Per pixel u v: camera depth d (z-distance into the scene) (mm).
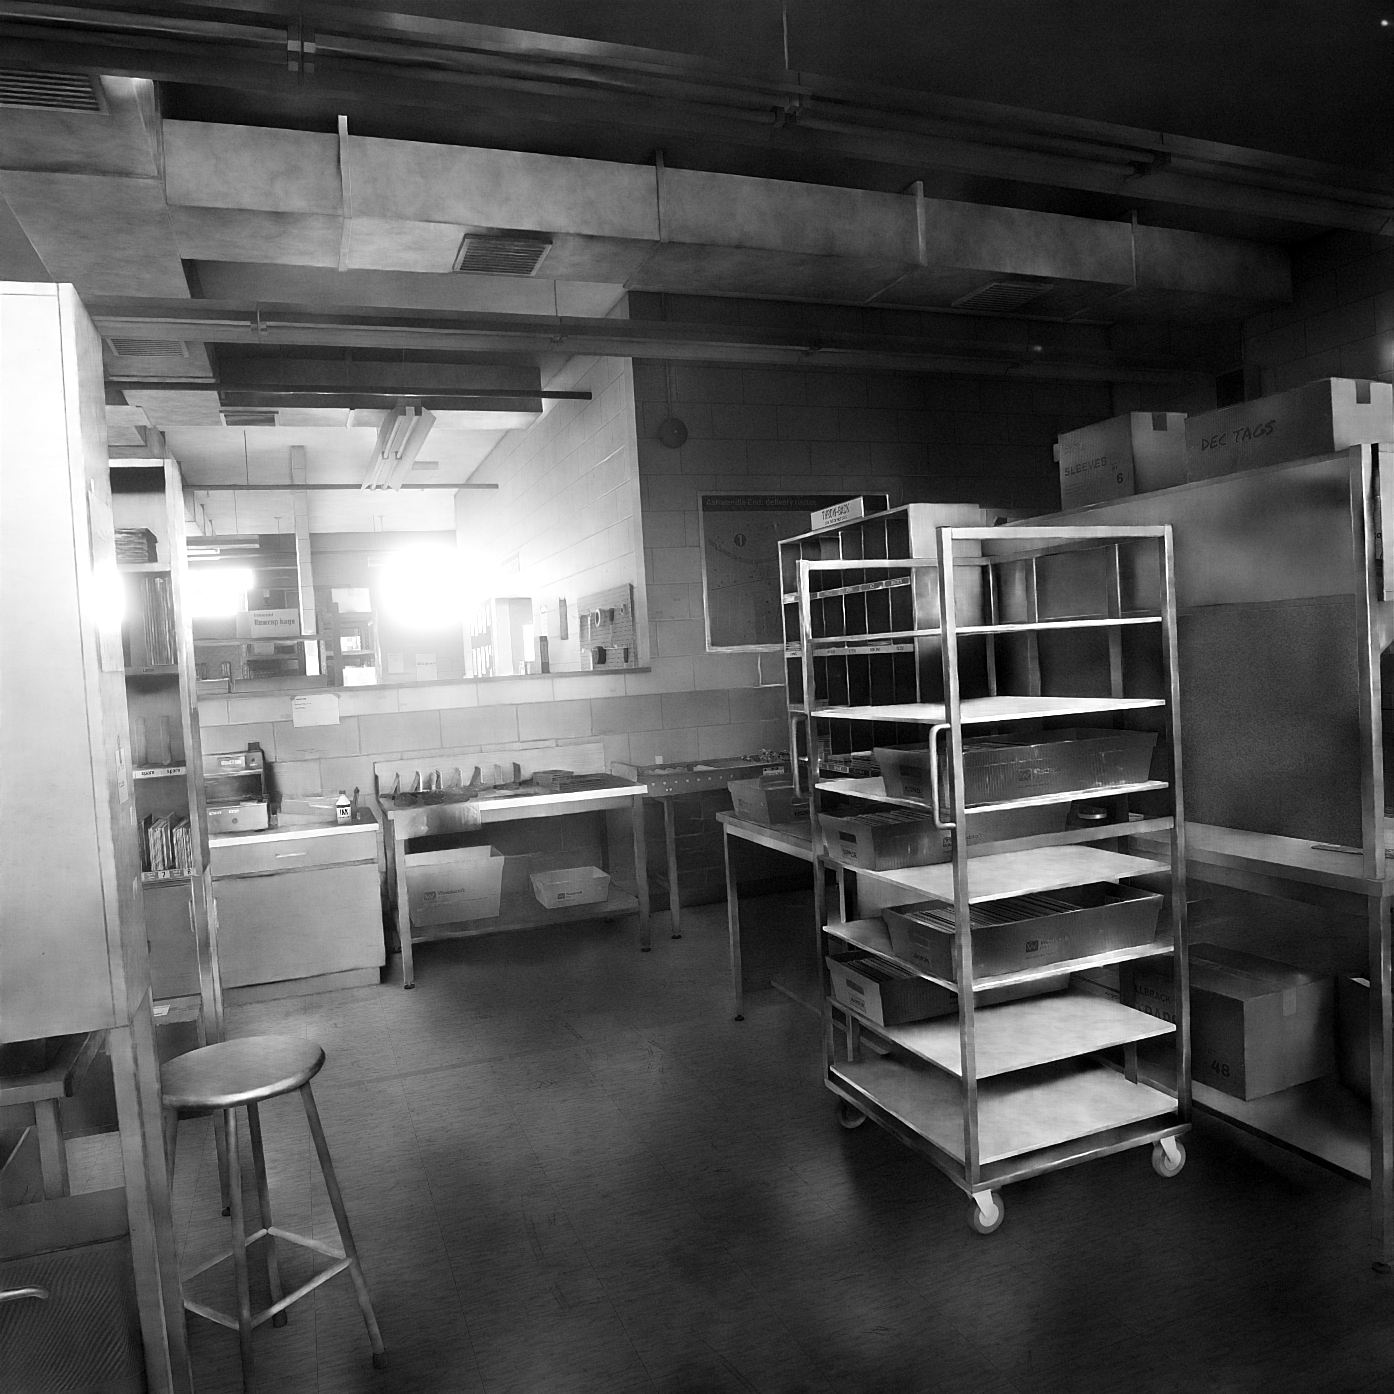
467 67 2498
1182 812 2574
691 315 5839
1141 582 2680
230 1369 2089
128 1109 1505
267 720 5111
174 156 3529
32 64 2249
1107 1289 2191
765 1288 2283
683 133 2783
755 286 4732
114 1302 1543
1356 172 3404
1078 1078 2827
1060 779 2520
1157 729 2665
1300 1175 2588
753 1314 2192
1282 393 2290
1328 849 2427
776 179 4452
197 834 2679
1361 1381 1849
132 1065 1506
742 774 5369
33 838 1455
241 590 11261
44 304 1447
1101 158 3173
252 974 4499
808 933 5190
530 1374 2038
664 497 5803
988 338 6526
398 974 4886
